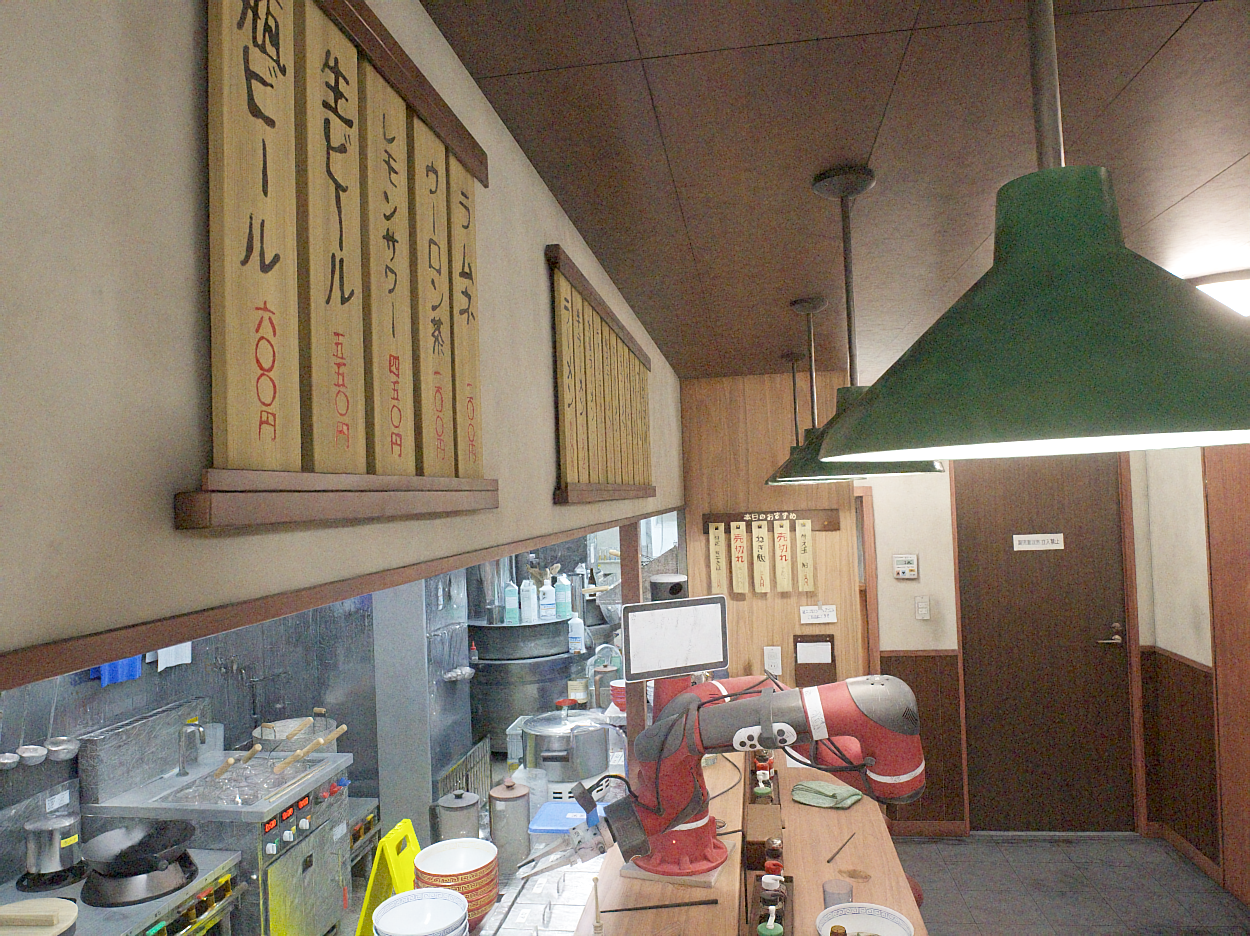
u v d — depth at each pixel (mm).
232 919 2887
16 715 2774
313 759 3493
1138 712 4185
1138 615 4203
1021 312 380
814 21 879
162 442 433
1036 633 4335
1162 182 1398
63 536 367
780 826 2337
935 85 1031
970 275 2001
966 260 1866
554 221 1368
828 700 1409
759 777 2633
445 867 2097
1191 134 1199
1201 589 3722
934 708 4342
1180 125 1167
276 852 2981
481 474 891
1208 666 3673
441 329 792
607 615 7308
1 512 336
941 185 1384
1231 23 899
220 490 442
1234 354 330
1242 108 1115
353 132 626
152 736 3267
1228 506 3477
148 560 419
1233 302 2077
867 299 2224
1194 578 3780
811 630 3551
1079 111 1115
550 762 2768
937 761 4332
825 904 2045
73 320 377
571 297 1400
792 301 2212
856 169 1291
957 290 2154
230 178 471
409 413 709
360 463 616
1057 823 4294
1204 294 379
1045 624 4330
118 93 410
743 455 3613
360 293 628
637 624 1758
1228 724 3532
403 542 729
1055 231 411
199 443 463
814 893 2104
